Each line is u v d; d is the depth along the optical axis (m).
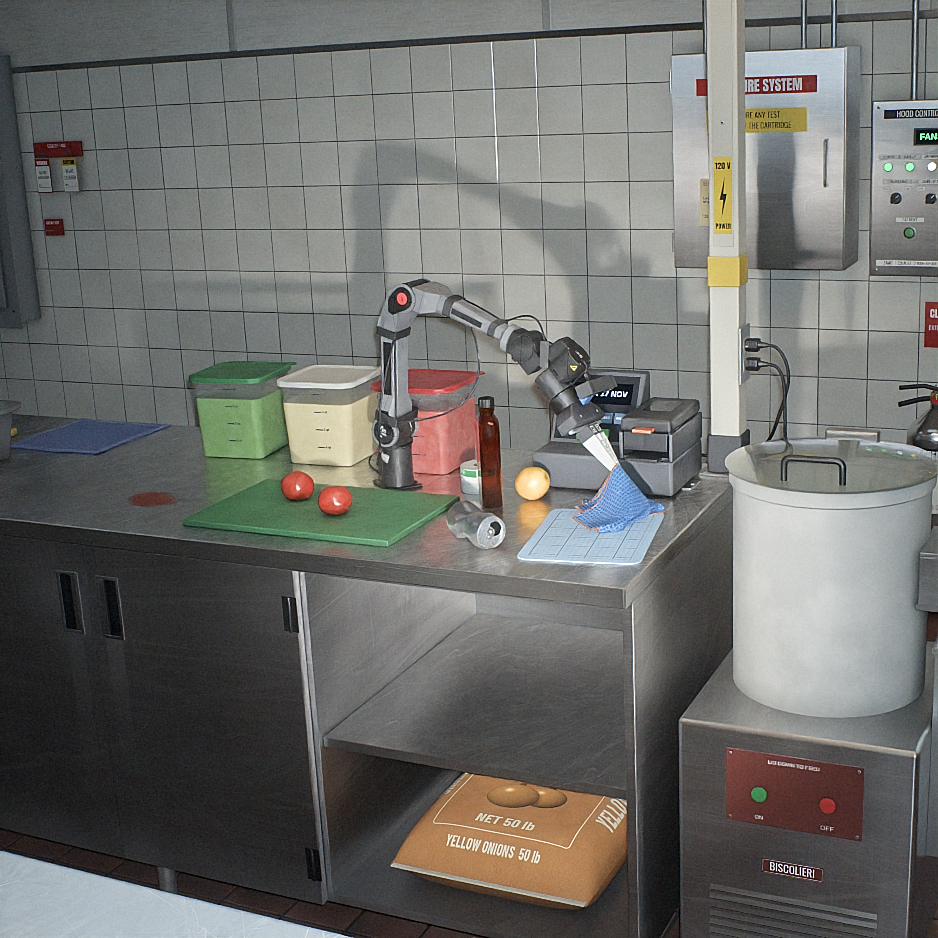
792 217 4.263
